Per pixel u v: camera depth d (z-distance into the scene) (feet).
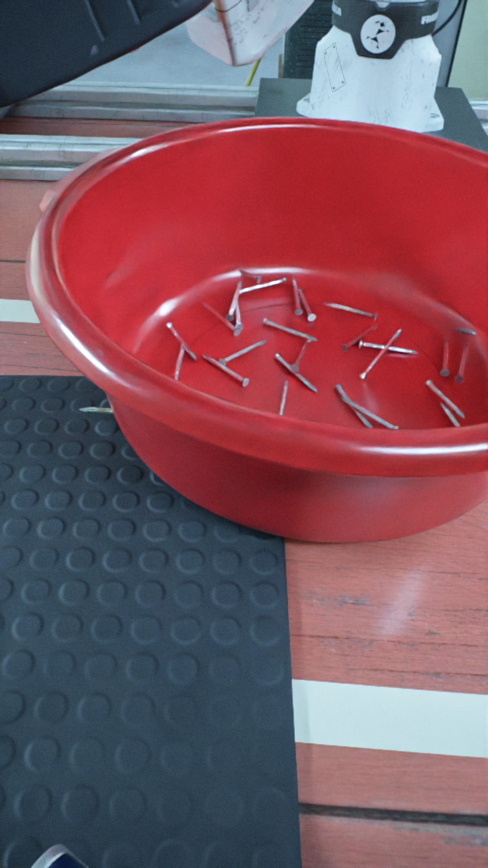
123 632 1.150
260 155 1.718
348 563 1.275
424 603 1.214
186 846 0.916
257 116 2.559
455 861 0.916
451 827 0.948
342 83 2.350
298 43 4.942
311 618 1.190
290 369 1.629
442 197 1.689
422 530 1.236
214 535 1.301
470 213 1.654
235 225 1.818
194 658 1.118
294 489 1.067
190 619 1.170
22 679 1.086
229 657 1.120
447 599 1.221
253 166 1.731
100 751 1.006
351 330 1.777
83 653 1.121
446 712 1.070
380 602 1.215
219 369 1.636
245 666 1.109
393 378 1.642
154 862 0.900
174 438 1.103
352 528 1.166
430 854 0.923
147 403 0.929
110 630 1.152
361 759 1.017
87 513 1.334
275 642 1.141
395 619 1.191
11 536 1.291
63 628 1.153
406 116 2.387
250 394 1.576
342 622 1.185
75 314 1.036
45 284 1.098
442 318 1.808
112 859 0.902
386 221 1.805
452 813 0.961
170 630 1.154
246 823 0.938
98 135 2.784
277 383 1.608
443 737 1.041
